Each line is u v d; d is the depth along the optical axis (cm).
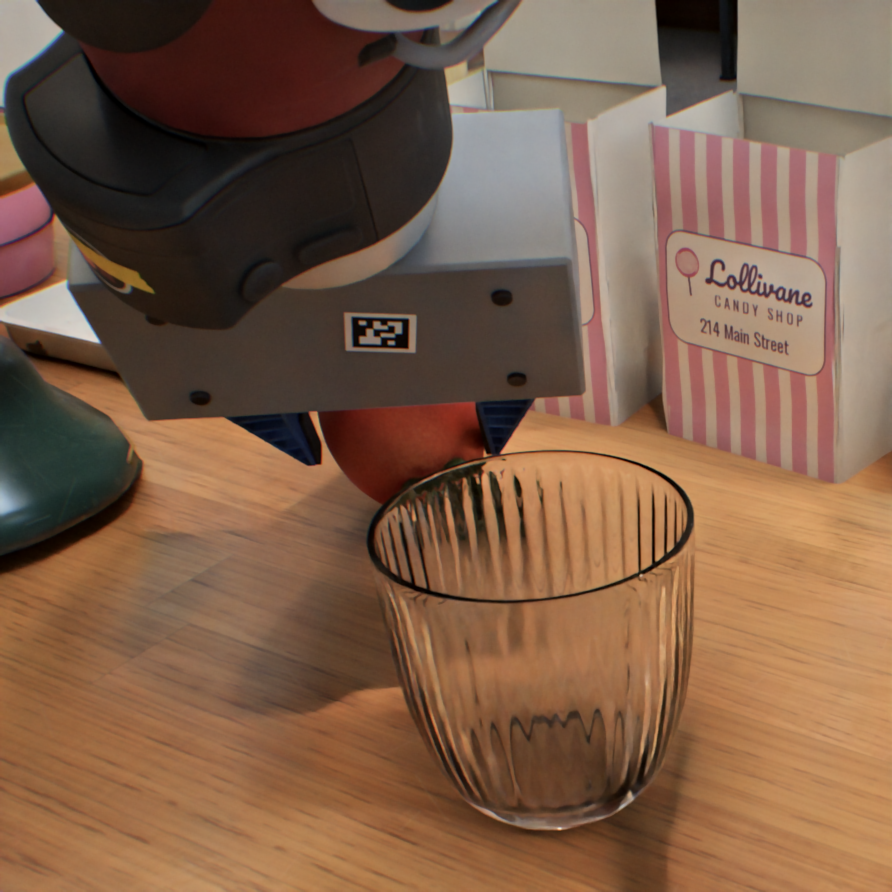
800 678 51.7
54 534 59.7
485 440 59.3
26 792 48.0
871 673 51.8
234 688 52.3
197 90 36.4
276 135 38.1
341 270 44.7
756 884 43.5
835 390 60.8
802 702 50.6
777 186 58.2
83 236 39.6
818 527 60.0
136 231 38.2
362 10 34.8
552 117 47.7
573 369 51.1
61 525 59.6
